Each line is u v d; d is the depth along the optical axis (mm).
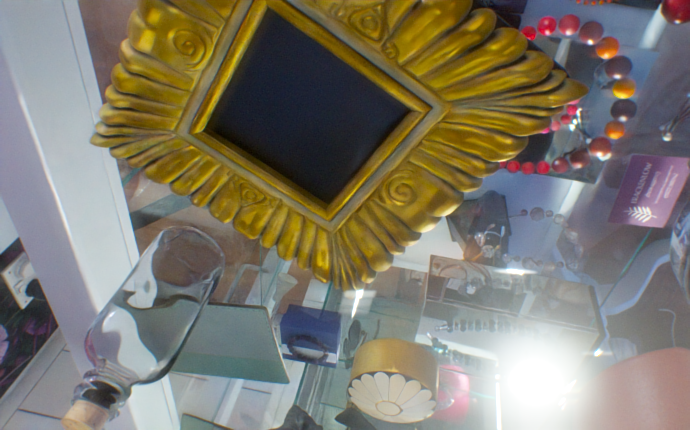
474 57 156
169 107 193
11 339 1411
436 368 281
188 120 196
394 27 157
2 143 245
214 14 166
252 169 203
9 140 243
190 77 183
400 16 153
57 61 243
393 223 204
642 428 218
